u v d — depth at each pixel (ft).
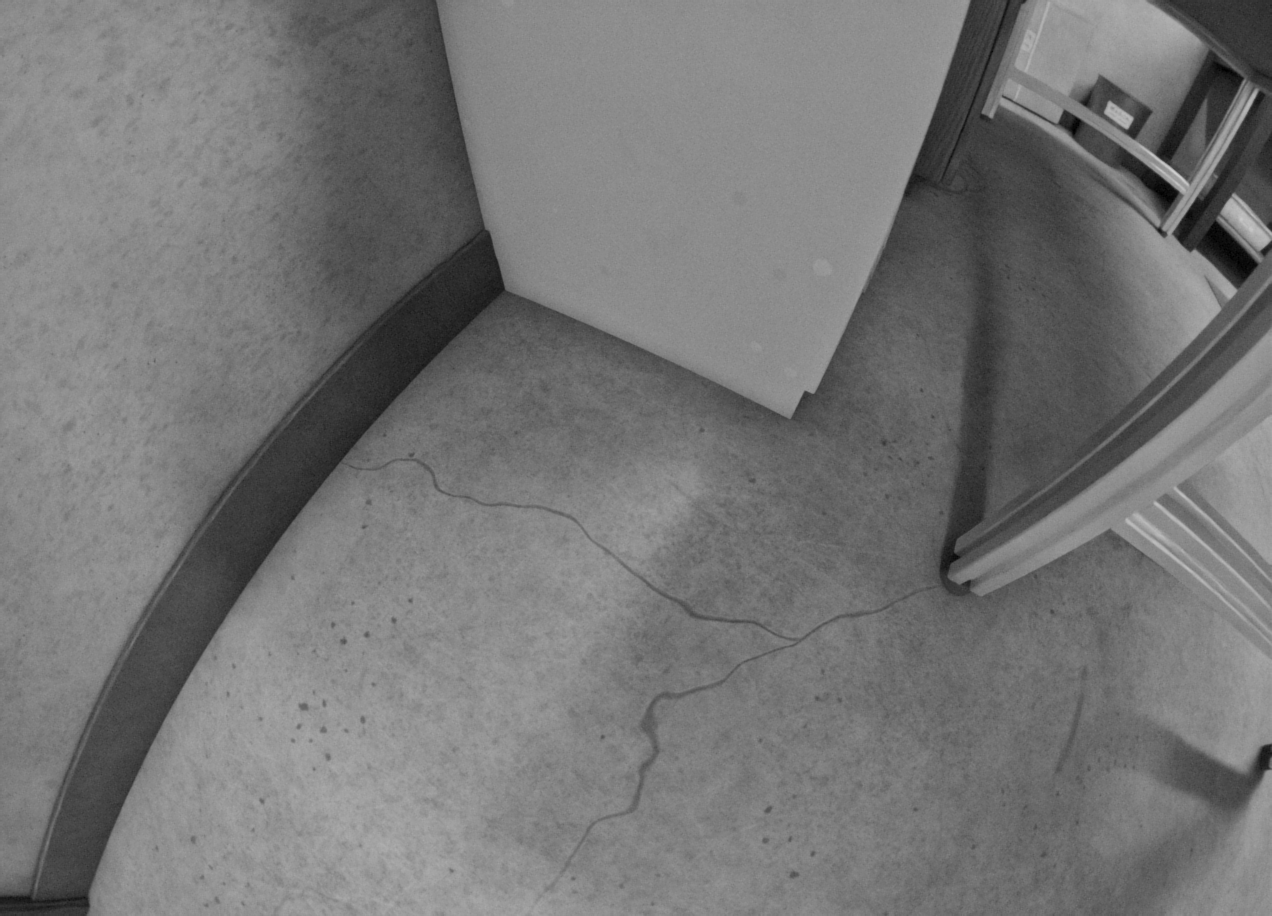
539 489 1.408
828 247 0.978
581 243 1.394
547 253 1.511
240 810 0.876
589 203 1.245
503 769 1.033
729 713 1.111
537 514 1.371
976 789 0.955
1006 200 2.499
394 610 1.221
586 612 1.239
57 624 0.588
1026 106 4.210
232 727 1.000
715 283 1.254
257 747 0.984
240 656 1.111
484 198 1.433
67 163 0.345
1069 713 1.022
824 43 0.618
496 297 1.803
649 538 1.340
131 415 0.718
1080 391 1.653
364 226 1.127
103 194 0.452
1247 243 2.309
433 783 1.001
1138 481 0.616
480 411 1.540
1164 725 0.923
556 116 1.042
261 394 1.073
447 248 1.465
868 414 1.549
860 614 1.228
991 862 0.834
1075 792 0.889
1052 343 1.792
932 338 1.743
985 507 1.380
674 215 1.139
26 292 0.374
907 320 1.786
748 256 1.124
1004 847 0.850
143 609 0.869
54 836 0.444
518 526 1.352
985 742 1.020
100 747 0.699
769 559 1.310
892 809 0.959
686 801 1.003
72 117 0.304
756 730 1.088
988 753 1.003
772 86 0.742
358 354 1.317
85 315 0.526
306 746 1.009
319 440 1.317
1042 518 0.831
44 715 0.524
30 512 0.496
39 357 0.449
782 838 0.945
